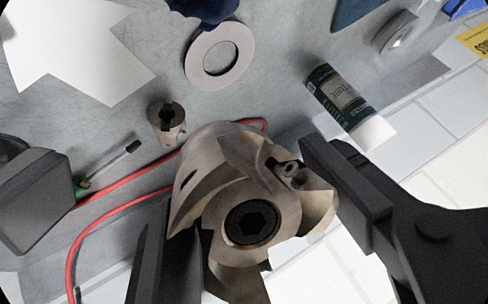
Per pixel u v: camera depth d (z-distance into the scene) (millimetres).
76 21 168
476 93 800
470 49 907
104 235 525
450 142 703
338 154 61
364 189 50
